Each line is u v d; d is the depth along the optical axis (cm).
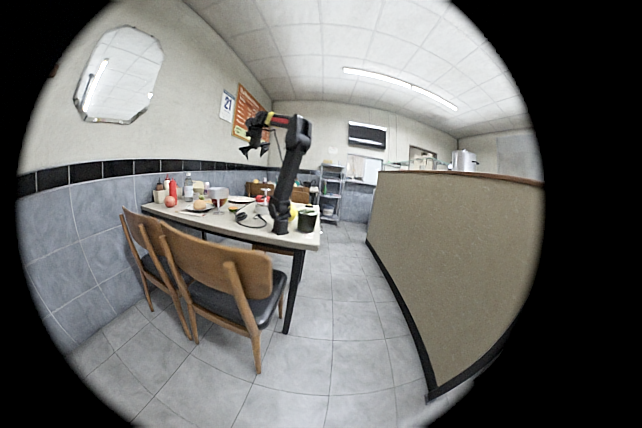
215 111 142.4
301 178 332.6
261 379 41.9
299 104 297.5
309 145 50.2
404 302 80.2
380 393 21.4
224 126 166.2
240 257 33.9
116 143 51.3
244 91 186.1
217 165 168.3
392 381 25.8
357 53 110.9
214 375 38.9
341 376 40.9
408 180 110.3
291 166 50.6
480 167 121.9
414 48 56.4
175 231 38.1
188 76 88.5
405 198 115.0
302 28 87.3
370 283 122.4
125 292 58.0
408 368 28.9
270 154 339.1
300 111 300.9
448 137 202.6
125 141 57.7
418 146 242.9
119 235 61.0
